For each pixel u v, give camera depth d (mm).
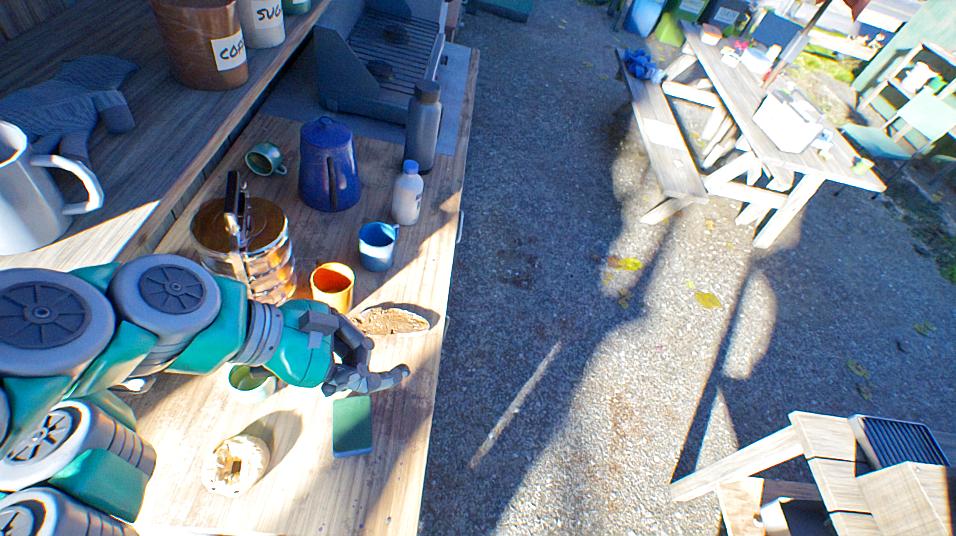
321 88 1303
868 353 2581
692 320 2392
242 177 1098
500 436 1721
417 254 1081
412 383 868
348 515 702
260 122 1246
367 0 1657
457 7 3099
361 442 746
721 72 2815
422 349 920
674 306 2426
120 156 489
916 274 3287
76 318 275
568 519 1590
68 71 533
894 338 2732
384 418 812
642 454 1822
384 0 1655
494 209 2566
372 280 999
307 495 705
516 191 2724
